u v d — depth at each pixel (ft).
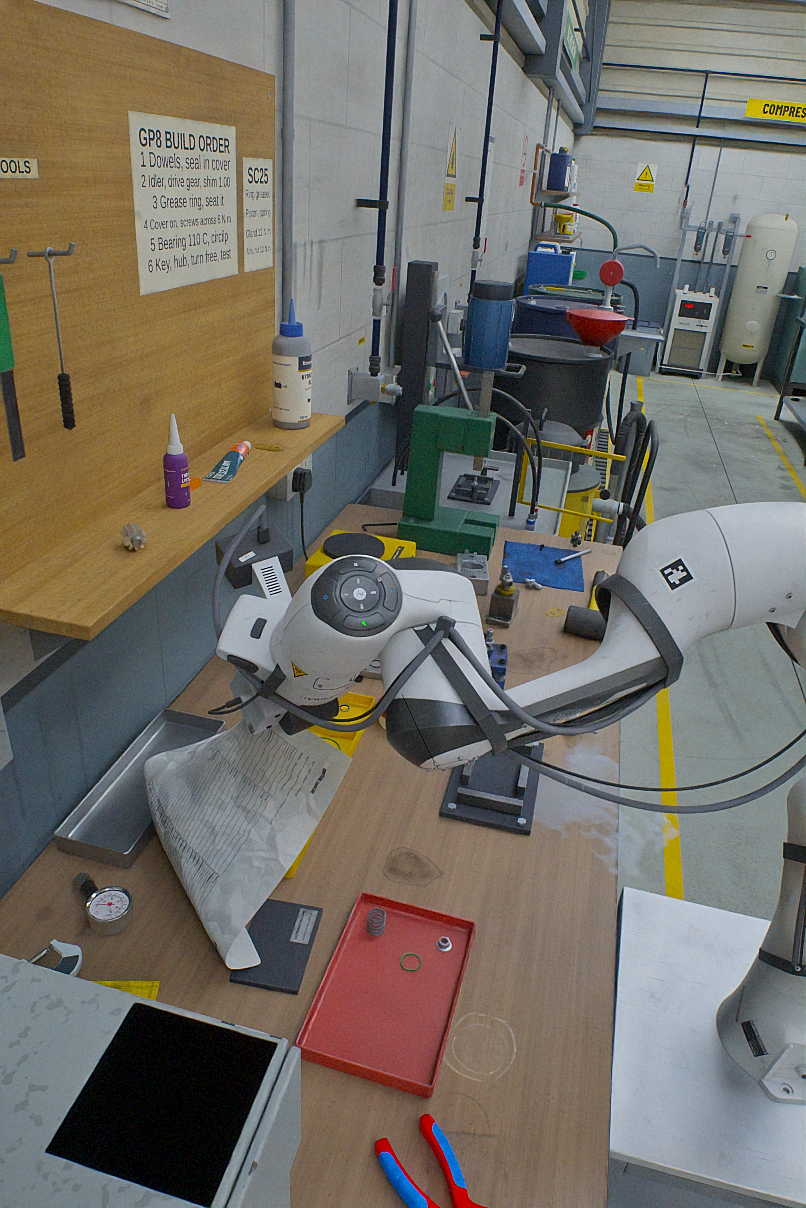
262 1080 0.559
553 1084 2.679
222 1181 0.498
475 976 3.038
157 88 3.152
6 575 2.821
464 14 8.349
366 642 2.058
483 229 11.890
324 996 2.903
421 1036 2.791
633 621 2.188
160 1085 0.550
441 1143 2.421
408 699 2.188
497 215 13.082
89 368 3.080
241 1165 0.515
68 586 2.799
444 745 2.153
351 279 6.271
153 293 3.422
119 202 3.061
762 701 10.231
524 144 14.775
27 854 3.353
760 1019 3.231
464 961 3.014
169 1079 0.554
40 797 3.382
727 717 9.862
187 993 2.883
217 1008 2.841
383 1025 2.818
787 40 24.339
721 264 27.664
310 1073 2.656
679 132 25.900
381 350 7.521
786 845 3.120
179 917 3.176
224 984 2.929
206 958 3.020
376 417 7.774
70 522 3.141
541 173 17.978
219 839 3.091
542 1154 2.472
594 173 27.302
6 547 2.795
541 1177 2.411
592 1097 2.646
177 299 3.626
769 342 27.234
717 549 2.170
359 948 3.099
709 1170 2.937
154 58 3.091
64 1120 0.523
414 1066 2.692
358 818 3.746
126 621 3.844
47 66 2.532
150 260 3.347
